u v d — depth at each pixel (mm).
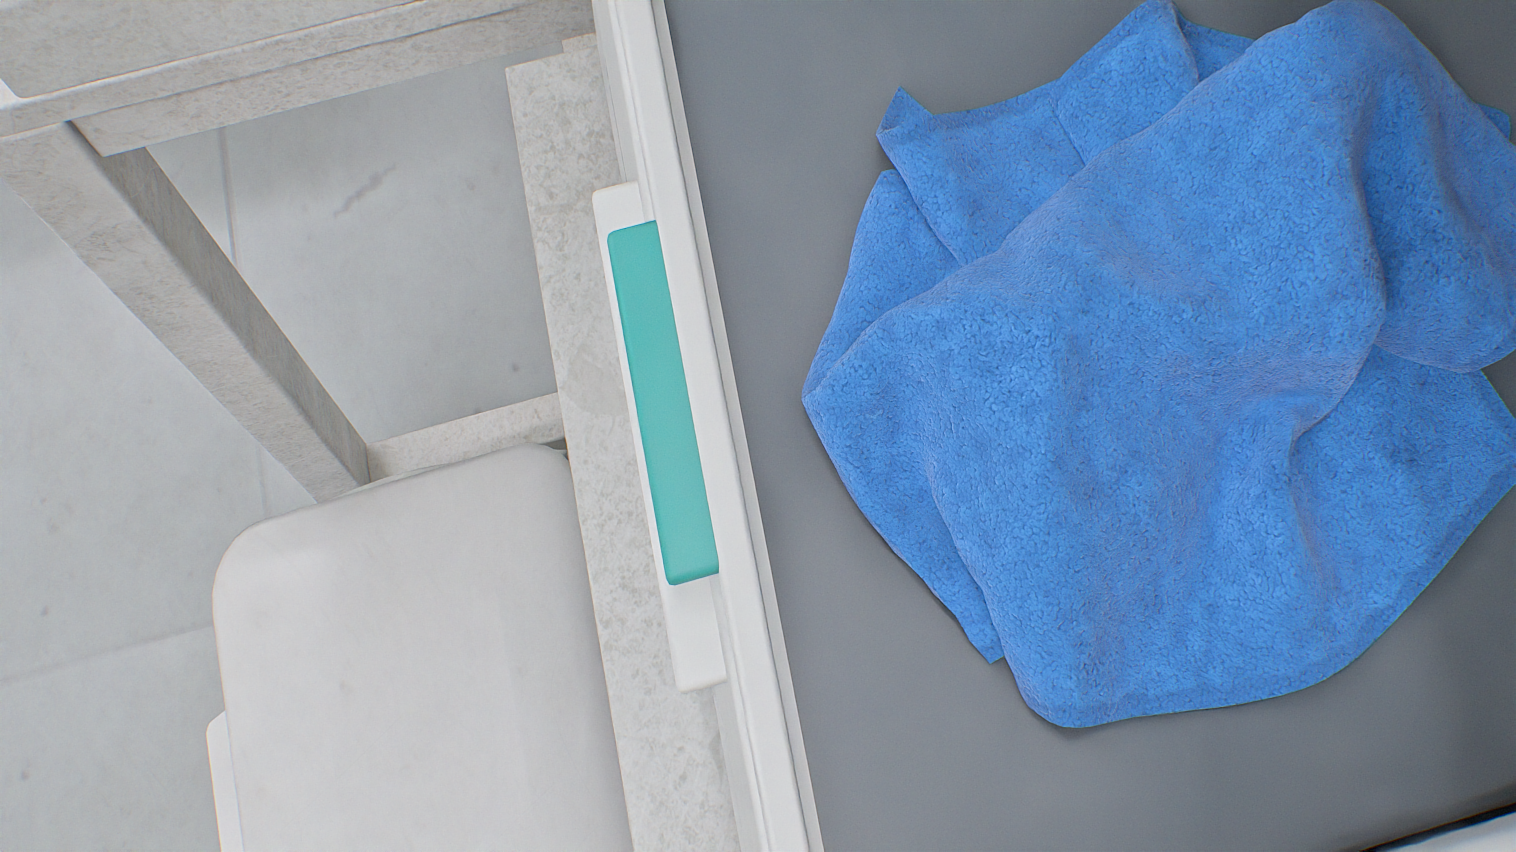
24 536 1346
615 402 597
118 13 560
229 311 834
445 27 634
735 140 416
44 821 1298
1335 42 387
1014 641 376
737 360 403
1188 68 403
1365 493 397
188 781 1308
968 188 402
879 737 384
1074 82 410
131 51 583
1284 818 383
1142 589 384
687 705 574
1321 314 373
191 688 1323
